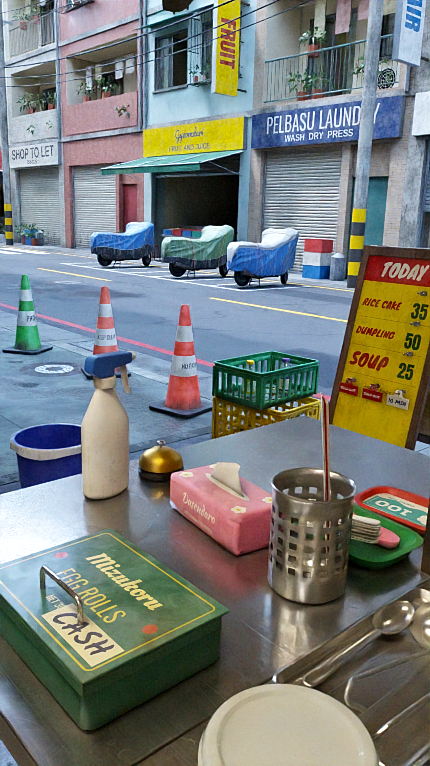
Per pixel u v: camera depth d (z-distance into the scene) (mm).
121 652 590
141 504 1034
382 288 2871
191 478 986
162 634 617
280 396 3574
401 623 731
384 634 725
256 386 3280
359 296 2951
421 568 859
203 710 606
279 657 683
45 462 2426
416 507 1038
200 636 637
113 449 1033
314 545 752
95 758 548
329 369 5537
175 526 965
